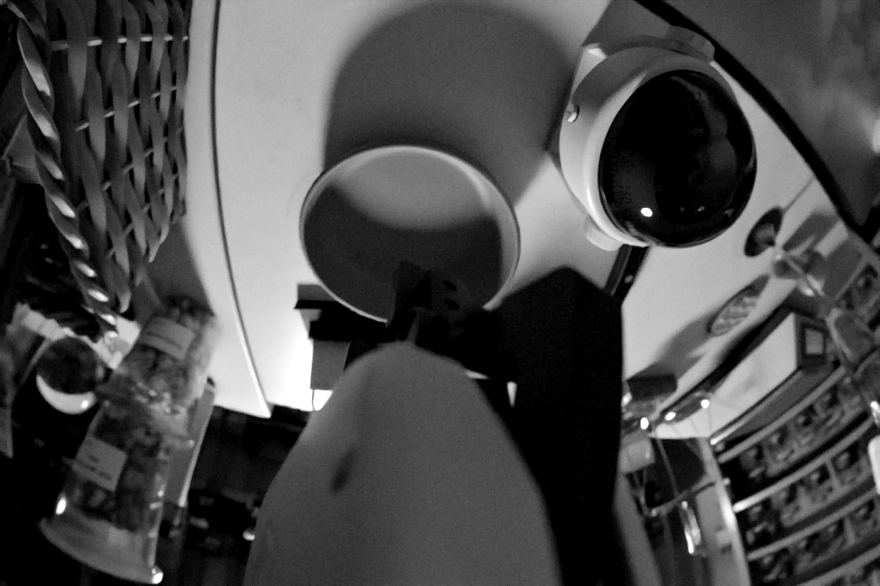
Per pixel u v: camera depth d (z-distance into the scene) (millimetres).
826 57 142
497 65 171
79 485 121
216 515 805
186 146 193
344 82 176
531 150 208
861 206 271
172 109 158
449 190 220
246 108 181
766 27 155
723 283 299
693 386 495
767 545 514
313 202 203
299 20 148
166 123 159
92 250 109
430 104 188
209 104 177
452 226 240
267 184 220
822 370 281
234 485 1287
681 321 342
